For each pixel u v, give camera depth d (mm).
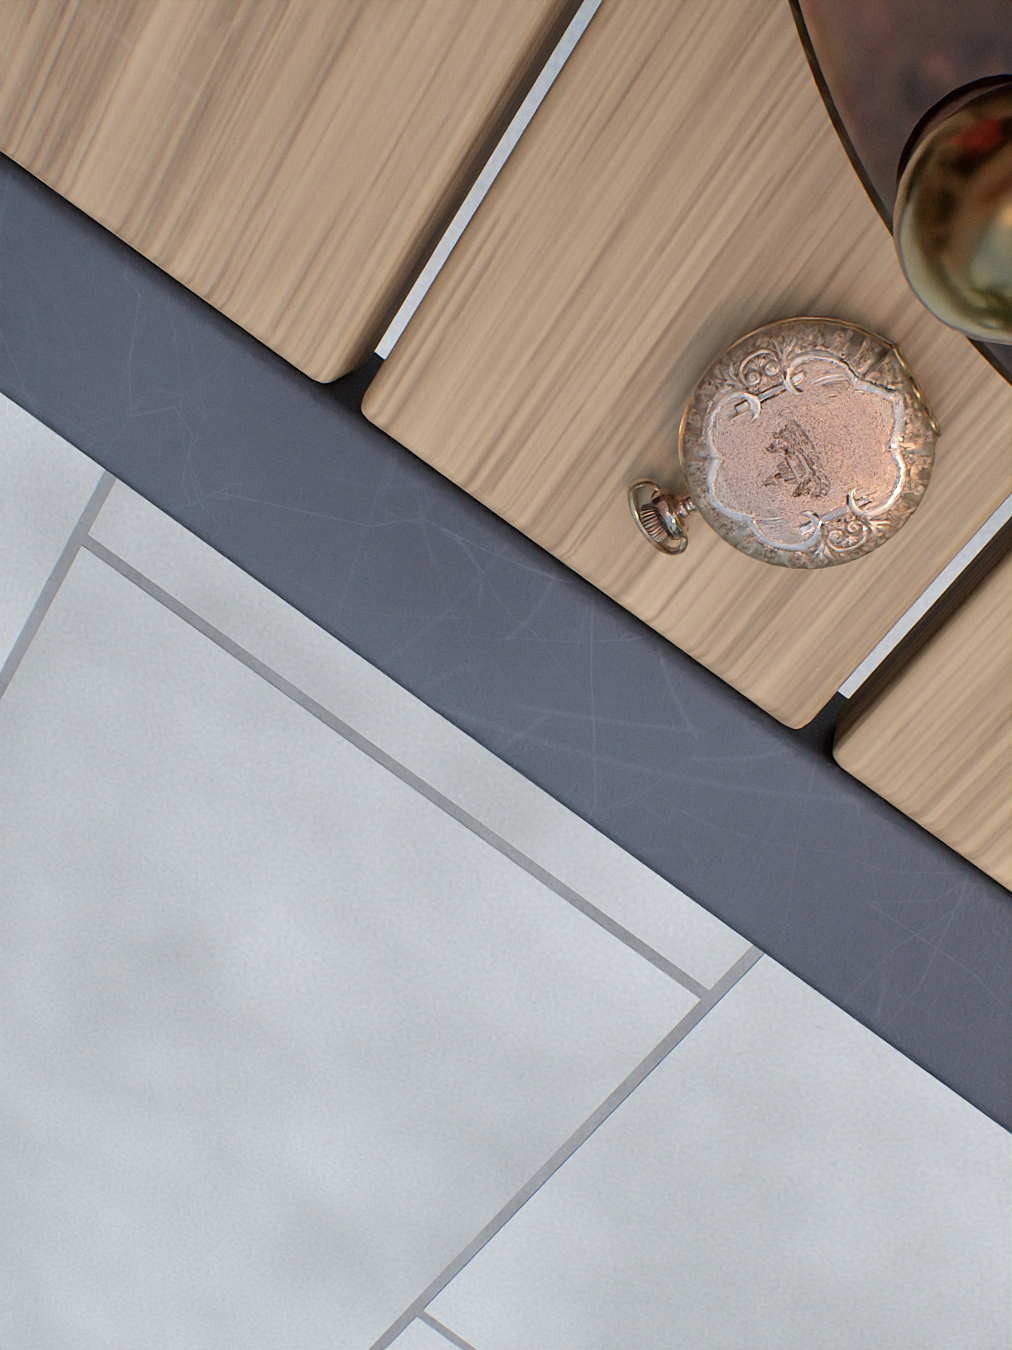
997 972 233
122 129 222
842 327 196
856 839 231
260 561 242
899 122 59
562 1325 1276
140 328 233
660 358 213
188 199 223
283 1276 1347
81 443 243
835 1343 1203
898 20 58
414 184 213
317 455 232
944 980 236
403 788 1121
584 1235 1233
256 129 216
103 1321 1436
